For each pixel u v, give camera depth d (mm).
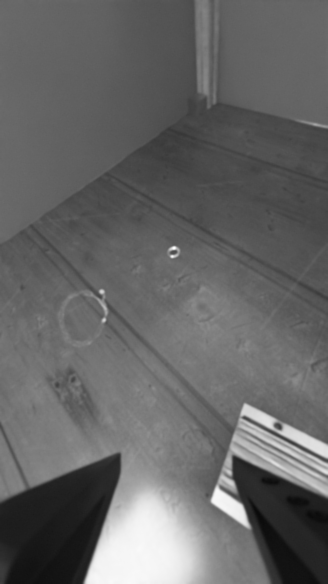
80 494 80
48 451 236
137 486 209
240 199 364
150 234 361
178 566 181
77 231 395
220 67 474
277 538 85
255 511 93
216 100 519
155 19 383
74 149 409
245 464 105
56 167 406
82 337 294
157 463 215
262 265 298
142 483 210
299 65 386
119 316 299
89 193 443
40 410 258
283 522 72
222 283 296
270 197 354
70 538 87
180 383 246
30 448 241
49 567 80
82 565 81
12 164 362
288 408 218
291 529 68
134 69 403
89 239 380
